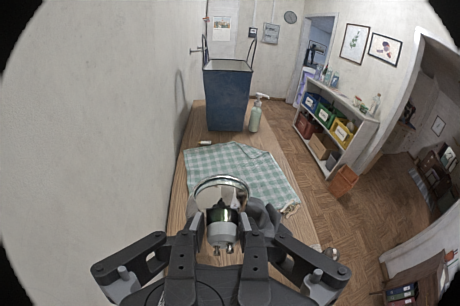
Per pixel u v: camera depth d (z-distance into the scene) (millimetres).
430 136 1509
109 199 146
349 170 1334
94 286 66
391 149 2035
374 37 697
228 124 596
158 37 257
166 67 360
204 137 586
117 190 168
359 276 744
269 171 482
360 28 811
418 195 1352
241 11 1738
